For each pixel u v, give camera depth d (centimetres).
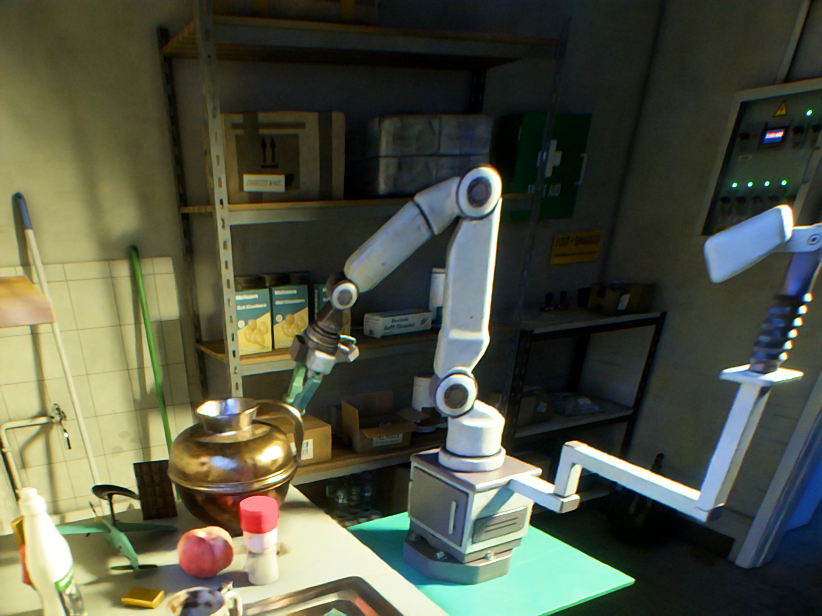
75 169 187.1
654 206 258.3
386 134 185.2
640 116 254.2
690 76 233.8
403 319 218.4
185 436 105.9
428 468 118.0
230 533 113.6
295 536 113.0
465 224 93.7
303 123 174.7
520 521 117.6
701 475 269.3
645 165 257.4
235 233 214.5
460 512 112.8
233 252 217.3
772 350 66.2
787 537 282.9
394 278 246.9
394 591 95.7
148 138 190.7
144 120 188.0
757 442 245.0
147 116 187.8
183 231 205.8
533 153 231.3
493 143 235.7
